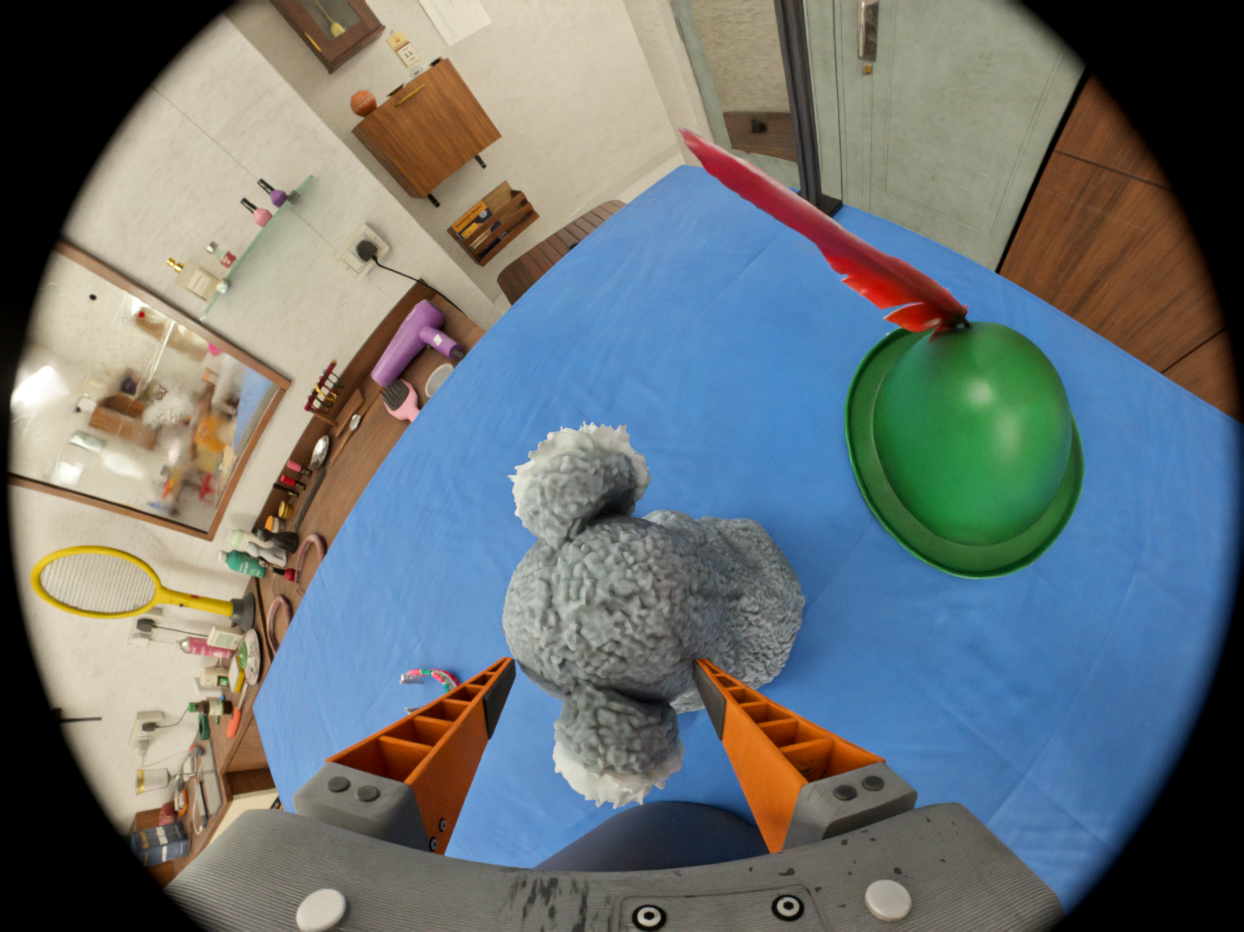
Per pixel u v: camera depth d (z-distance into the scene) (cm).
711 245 42.1
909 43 36.2
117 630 49.4
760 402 33.5
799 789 5.6
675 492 33.5
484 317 95.2
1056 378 14.1
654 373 38.3
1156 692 12.3
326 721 39.0
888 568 25.4
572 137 163.4
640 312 41.7
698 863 14.3
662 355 38.7
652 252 44.9
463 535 39.8
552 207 189.0
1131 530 16.6
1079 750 13.8
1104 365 20.7
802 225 13.9
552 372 43.0
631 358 39.9
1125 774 11.5
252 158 35.2
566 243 131.4
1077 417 21.2
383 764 6.6
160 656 61.3
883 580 25.3
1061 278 47.3
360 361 76.3
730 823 20.5
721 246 41.6
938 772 18.1
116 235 26.3
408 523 43.5
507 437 42.0
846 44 44.0
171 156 26.4
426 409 49.3
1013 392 14.1
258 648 67.4
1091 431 20.3
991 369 14.9
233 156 32.9
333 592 45.6
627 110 167.3
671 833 18.2
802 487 30.0
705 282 40.3
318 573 48.4
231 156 32.8
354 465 69.5
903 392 22.9
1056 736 15.0
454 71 91.6
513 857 25.8
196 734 77.8
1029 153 36.6
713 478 32.8
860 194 78.9
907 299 17.7
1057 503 20.1
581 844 18.3
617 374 39.8
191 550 61.4
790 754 7.1
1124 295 37.4
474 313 92.4
